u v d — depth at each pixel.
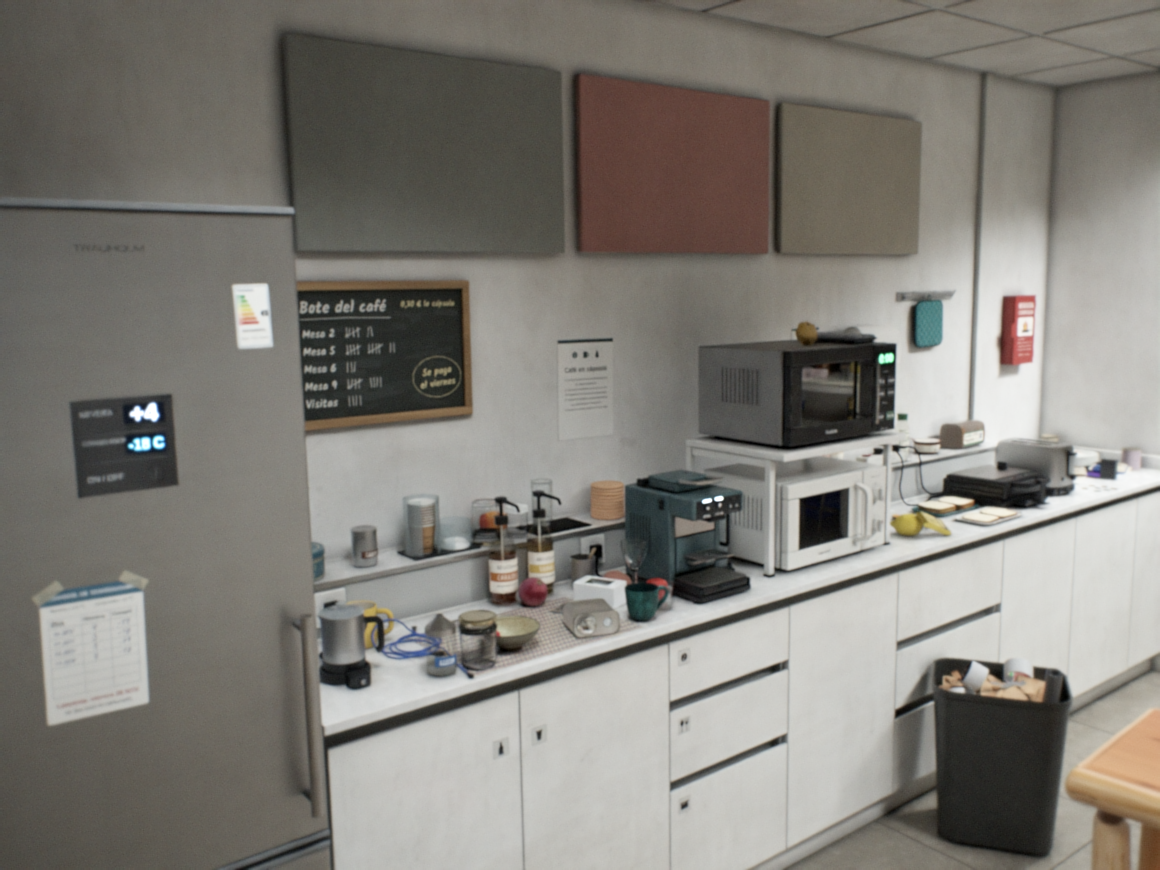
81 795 1.593
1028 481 3.680
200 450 1.651
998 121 4.220
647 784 2.500
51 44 2.070
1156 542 4.183
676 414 3.260
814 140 3.476
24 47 2.042
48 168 2.090
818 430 2.837
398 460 2.659
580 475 3.042
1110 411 4.423
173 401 1.617
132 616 1.612
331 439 2.537
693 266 3.238
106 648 1.593
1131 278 4.297
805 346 2.910
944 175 4.025
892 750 3.148
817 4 3.063
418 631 2.440
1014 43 3.617
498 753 2.207
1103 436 4.458
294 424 1.745
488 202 2.704
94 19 2.114
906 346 3.988
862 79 3.654
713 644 2.595
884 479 3.082
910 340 4.000
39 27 2.054
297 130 2.366
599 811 2.410
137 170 2.195
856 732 3.020
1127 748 2.351
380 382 2.592
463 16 2.641
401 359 2.621
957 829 3.040
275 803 1.797
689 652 2.543
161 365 1.600
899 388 3.988
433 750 2.103
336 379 2.517
